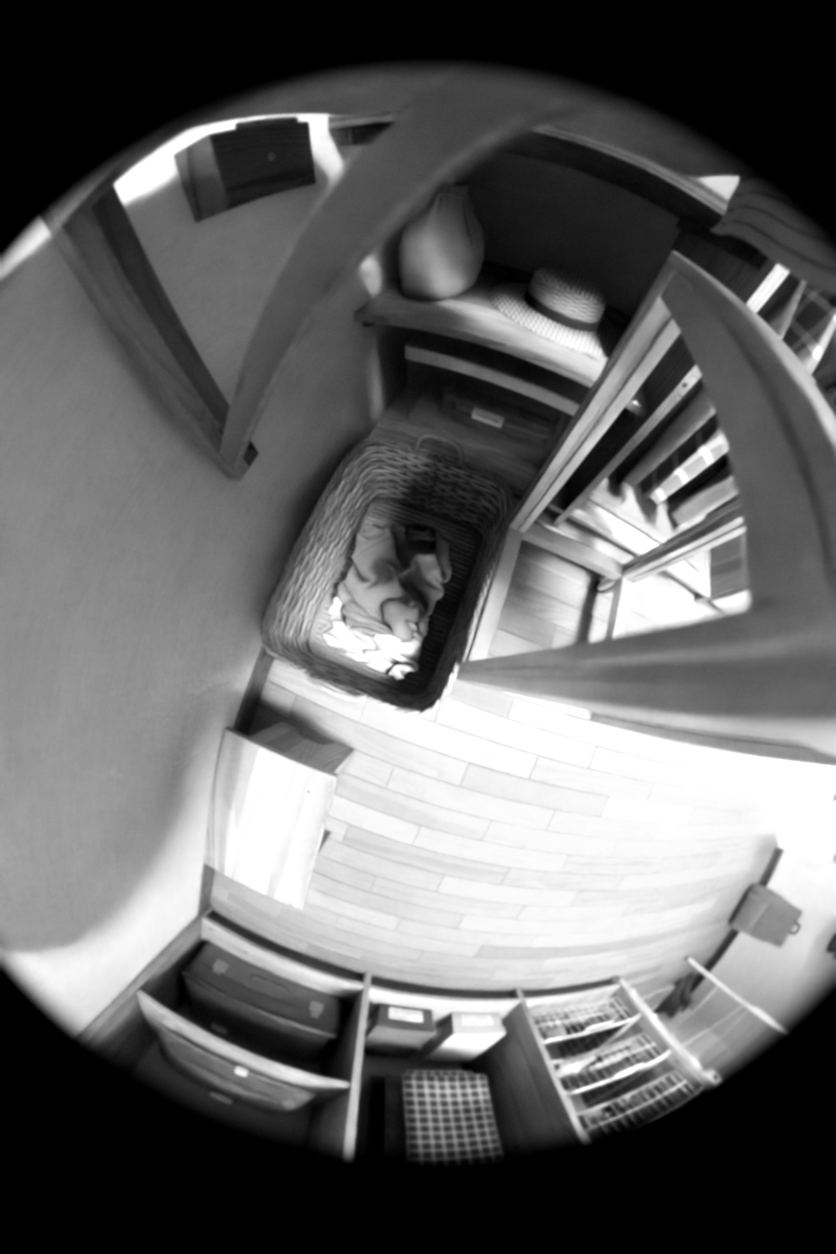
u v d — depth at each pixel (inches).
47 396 2.81
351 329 16.87
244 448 9.97
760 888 19.81
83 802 7.26
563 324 15.97
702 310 3.16
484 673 17.93
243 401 6.82
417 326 15.93
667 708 3.70
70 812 6.18
